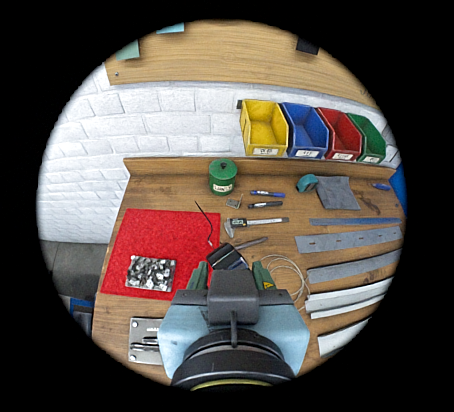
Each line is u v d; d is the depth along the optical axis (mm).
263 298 122
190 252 491
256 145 398
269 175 692
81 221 1015
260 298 122
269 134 476
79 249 1322
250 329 91
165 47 319
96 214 952
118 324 375
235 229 546
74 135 495
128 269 451
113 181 715
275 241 531
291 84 405
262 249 514
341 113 473
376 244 540
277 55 345
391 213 626
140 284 416
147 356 334
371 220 597
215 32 300
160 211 562
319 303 431
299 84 404
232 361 62
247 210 590
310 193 652
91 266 1256
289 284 460
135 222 533
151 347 338
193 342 87
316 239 541
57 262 1229
